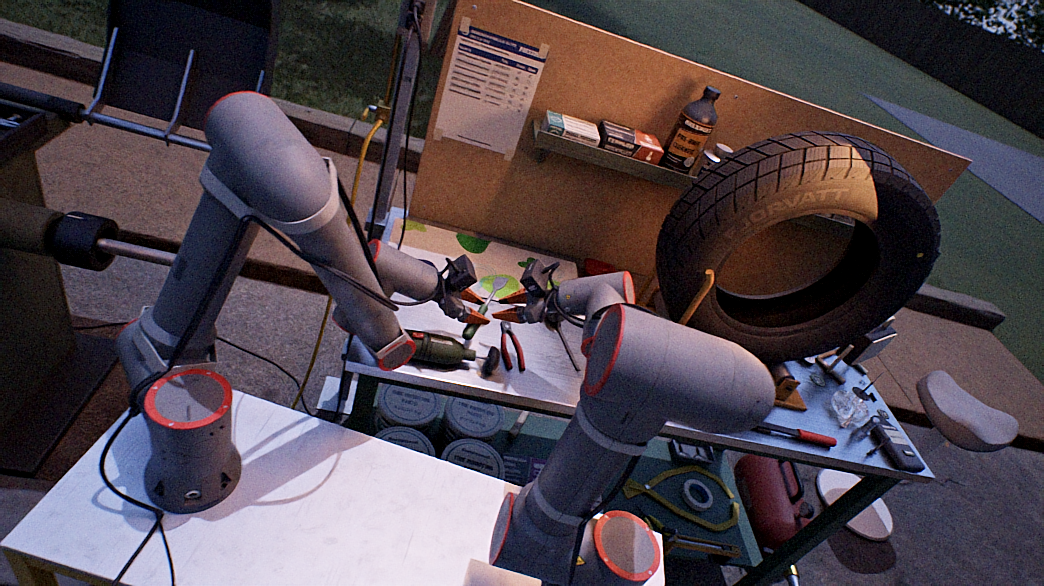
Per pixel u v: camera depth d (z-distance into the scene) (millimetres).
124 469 969
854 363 1632
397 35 1349
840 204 1140
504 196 1594
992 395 3569
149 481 932
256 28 1726
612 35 1333
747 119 1469
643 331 643
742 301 1559
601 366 664
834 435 1469
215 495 958
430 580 989
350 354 1169
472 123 1458
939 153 1541
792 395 1524
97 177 2508
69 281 2166
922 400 2211
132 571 862
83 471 947
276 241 2558
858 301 1349
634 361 631
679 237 1255
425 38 1294
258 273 2466
